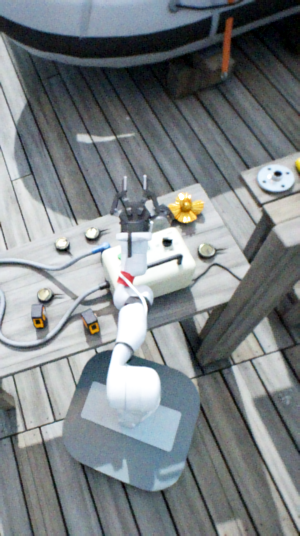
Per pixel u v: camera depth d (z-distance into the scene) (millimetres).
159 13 1863
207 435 1648
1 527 1670
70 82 2720
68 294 1369
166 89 2504
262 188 1327
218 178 2149
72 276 1394
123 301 1028
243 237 1977
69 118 2578
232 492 1545
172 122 2380
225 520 1512
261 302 1136
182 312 1257
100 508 1622
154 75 2577
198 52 2165
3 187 2453
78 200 2289
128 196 2226
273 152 2144
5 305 1404
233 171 2148
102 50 1984
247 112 2293
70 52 2025
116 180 2290
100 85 2645
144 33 1901
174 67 2317
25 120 2658
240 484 1550
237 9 1880
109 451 1430
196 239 1351
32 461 1754
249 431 1635
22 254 1477
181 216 1373
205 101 2395
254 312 1211
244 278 1067
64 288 1382
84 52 2000
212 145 2248
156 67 2604
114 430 1455
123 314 966
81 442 1464
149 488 1354
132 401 774
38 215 2305
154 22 1879
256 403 1657
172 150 2295
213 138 2267
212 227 1357
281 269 937
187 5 1848
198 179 2174
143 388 767
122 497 1622
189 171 2210
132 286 1003
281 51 2434
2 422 1855
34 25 1975
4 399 1692
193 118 2359
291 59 2390
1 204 2400
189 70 2288
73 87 2693
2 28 2122
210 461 1606
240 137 2231
